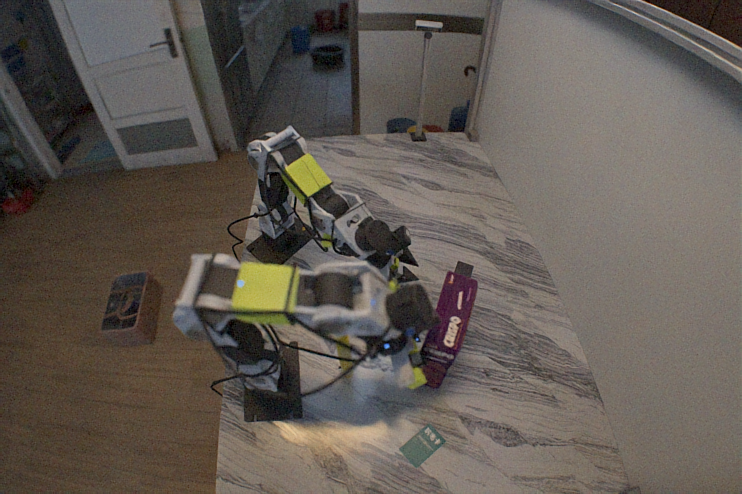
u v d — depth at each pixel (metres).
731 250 0.336
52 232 1.976
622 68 0.511
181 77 1.890
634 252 0.553
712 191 0.363
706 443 0.344
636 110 0.501
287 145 0.636
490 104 1.155
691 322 0.412
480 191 1.110
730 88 0.298
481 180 1.149
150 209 2.108
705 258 0.385
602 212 0.644
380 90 2.214
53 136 2.745
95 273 1.736
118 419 1.196
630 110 0.516
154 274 1.743
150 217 2.055
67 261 1.794
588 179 0.681
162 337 1.489
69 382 1.276
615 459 0.545
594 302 0.685
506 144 1.076
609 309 0.632
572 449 0.574
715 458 0.319
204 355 1.442
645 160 0.501
